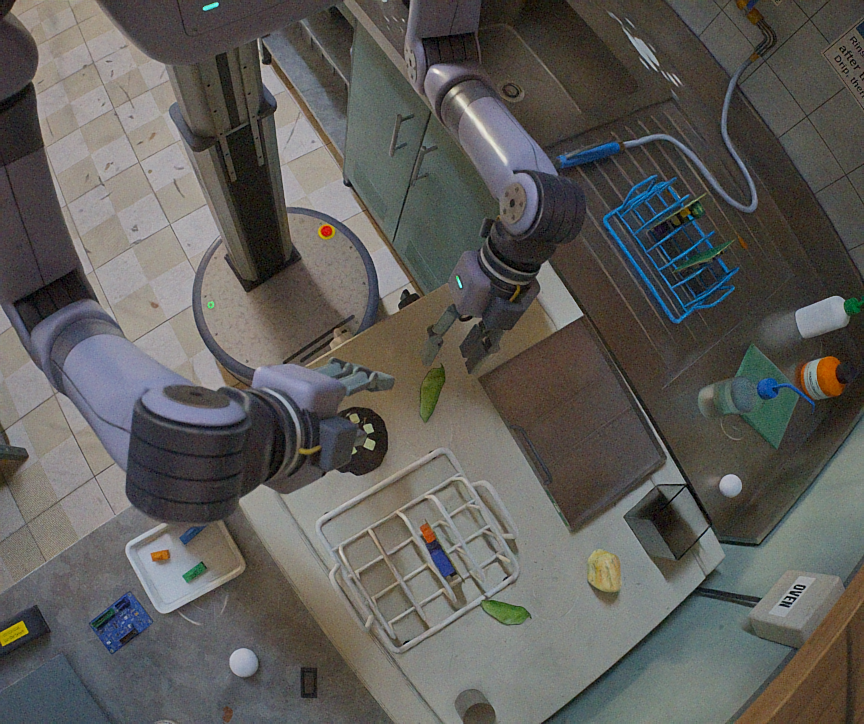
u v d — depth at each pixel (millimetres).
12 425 1386
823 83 812
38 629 606
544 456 731
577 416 751
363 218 1751
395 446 691
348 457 387
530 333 758
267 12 378
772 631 577
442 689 649
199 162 805
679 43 1032
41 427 1411
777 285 1037
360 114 1277
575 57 1148
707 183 1045
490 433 721
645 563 739
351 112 1317
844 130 833
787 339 1011
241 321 1357
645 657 746
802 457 926
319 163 1752
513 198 468
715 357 956
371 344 707
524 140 493
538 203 451
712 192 1043
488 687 661
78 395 314
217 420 258
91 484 1423
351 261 1448
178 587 694
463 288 544
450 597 617
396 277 1741
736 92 991
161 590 688
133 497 251
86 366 317
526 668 676
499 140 497
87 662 641
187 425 249
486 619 677
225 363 1336
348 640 636
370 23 931
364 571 656
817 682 261
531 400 740
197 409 256
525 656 679
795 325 1024
